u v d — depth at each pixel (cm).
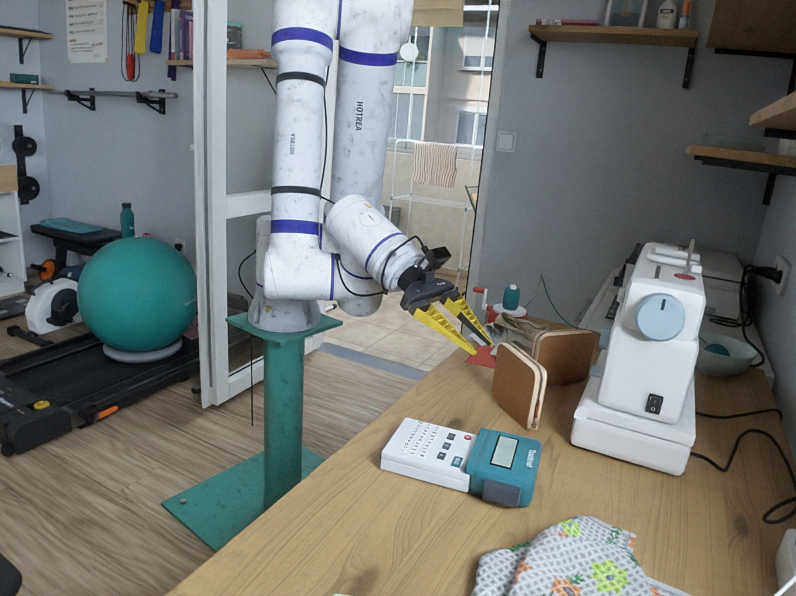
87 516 157.8
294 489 67.2
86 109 334.4
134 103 312.3
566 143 207.0
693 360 70.3
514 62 208.7
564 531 59.8
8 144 341.7
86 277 225.3
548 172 212.9
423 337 319.4
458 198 437.9
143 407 220.3
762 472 77.1
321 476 70.1
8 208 324.3
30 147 343.0
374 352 293.3
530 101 209.5
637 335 72.9
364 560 56.9
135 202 331.6
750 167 110.2
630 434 75.9
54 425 188.4
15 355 253.5
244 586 52.2
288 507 63.9
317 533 60.2
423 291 95.1
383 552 58.2
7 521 151.4
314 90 108.0
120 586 135.0
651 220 199.2
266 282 107.0
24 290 339.6
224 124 192.3
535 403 83.4
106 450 190.1
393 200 465.7
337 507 64.7
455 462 69.9
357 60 113.5
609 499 69.5
